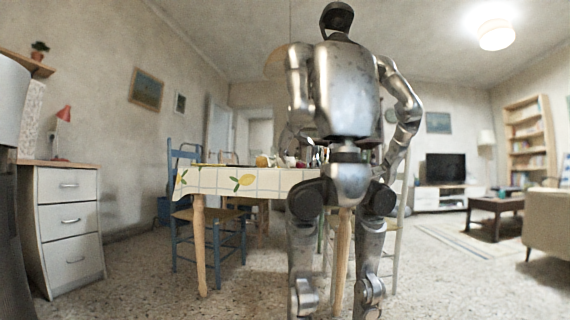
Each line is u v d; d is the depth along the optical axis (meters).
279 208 3.832
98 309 0.626
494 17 1.344
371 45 2.736
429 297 0.863
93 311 0.598
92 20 1.139
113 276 0.961
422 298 0.871
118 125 1.647
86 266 0.793
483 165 3.137
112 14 1.328
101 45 1.308
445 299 0.801
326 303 0.966
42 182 0.604
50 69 0.791
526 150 2.060
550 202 0.691
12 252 0.205
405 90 0.500
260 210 1.857
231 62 3.439
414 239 1.901
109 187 1.545
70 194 0.766
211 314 0.829
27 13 0.584
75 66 1.098
